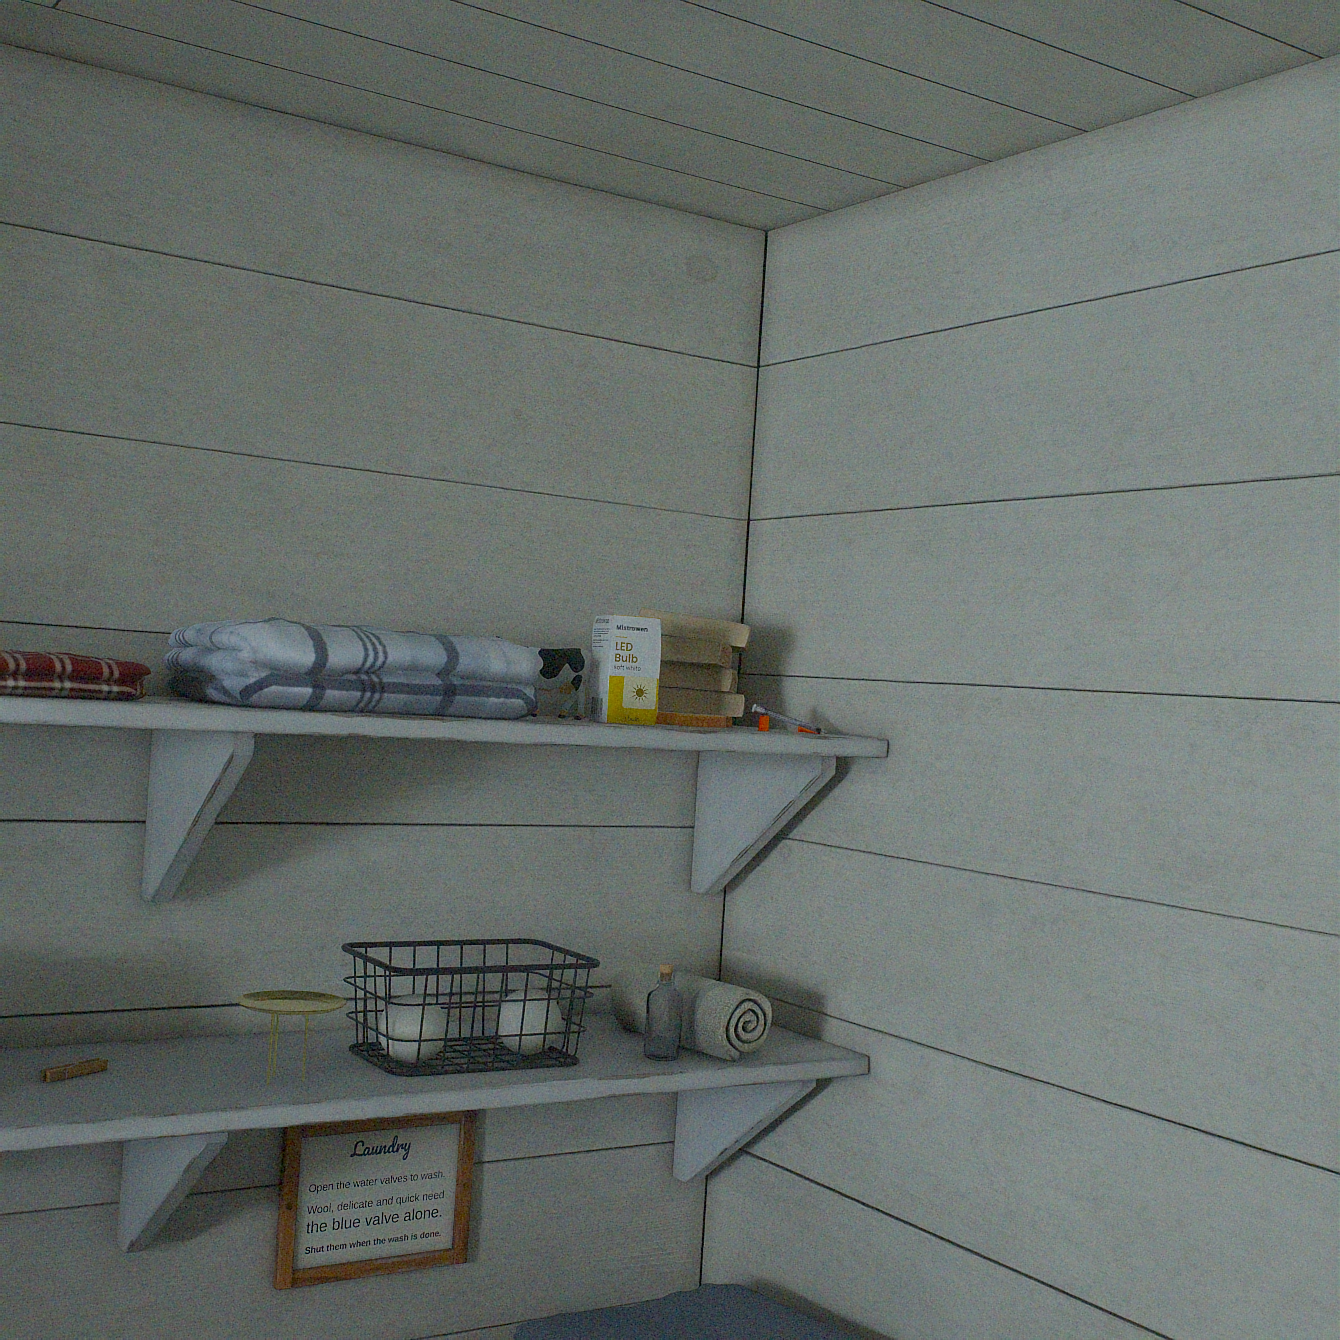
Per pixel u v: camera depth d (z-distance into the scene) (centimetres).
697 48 163.0
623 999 201.9
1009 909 181.5
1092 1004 171.3
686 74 170.0
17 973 176.2
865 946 200.3
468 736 169.3
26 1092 158.3
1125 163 174.6
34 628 176.4
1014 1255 178.0
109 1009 181.3
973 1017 184.9
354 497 194.9
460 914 203.3
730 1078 187.4
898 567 199.7
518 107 183.0
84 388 178.4
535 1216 209.9
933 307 197.4
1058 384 180.3
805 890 210.1
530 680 177.5
